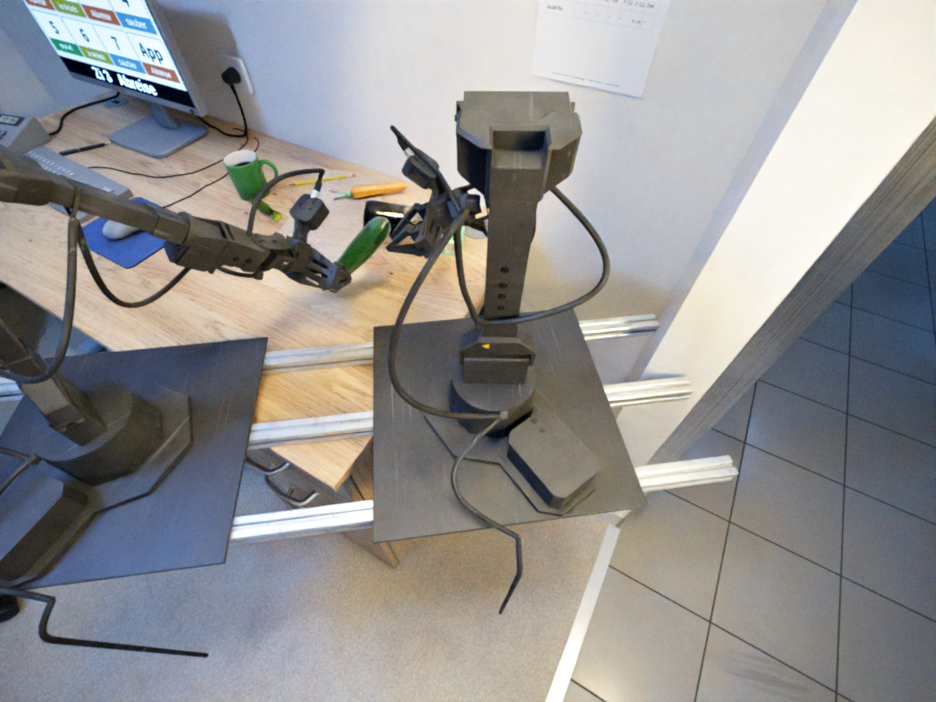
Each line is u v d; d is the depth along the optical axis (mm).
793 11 590
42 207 1087
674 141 775
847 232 480
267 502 1375
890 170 426
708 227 810
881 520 1338
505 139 338
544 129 331
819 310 555
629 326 805
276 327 845
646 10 666
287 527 588
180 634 1162
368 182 1147
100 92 1630
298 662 1124
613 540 1303
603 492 610
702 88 700
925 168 411
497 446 643
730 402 739
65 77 1681
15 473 545
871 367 1689
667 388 722
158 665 1121
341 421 690
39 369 502
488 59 837
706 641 1151
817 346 1753
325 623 1176
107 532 579
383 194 1119
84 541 572
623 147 826
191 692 1087
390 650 1139
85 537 575
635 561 1269
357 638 1156
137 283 921
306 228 699
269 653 1136
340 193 1116
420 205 746
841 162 441
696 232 870
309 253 727
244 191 1074
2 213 1072
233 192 1126
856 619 1180
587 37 729
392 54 929
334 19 940
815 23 582
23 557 532
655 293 1020
